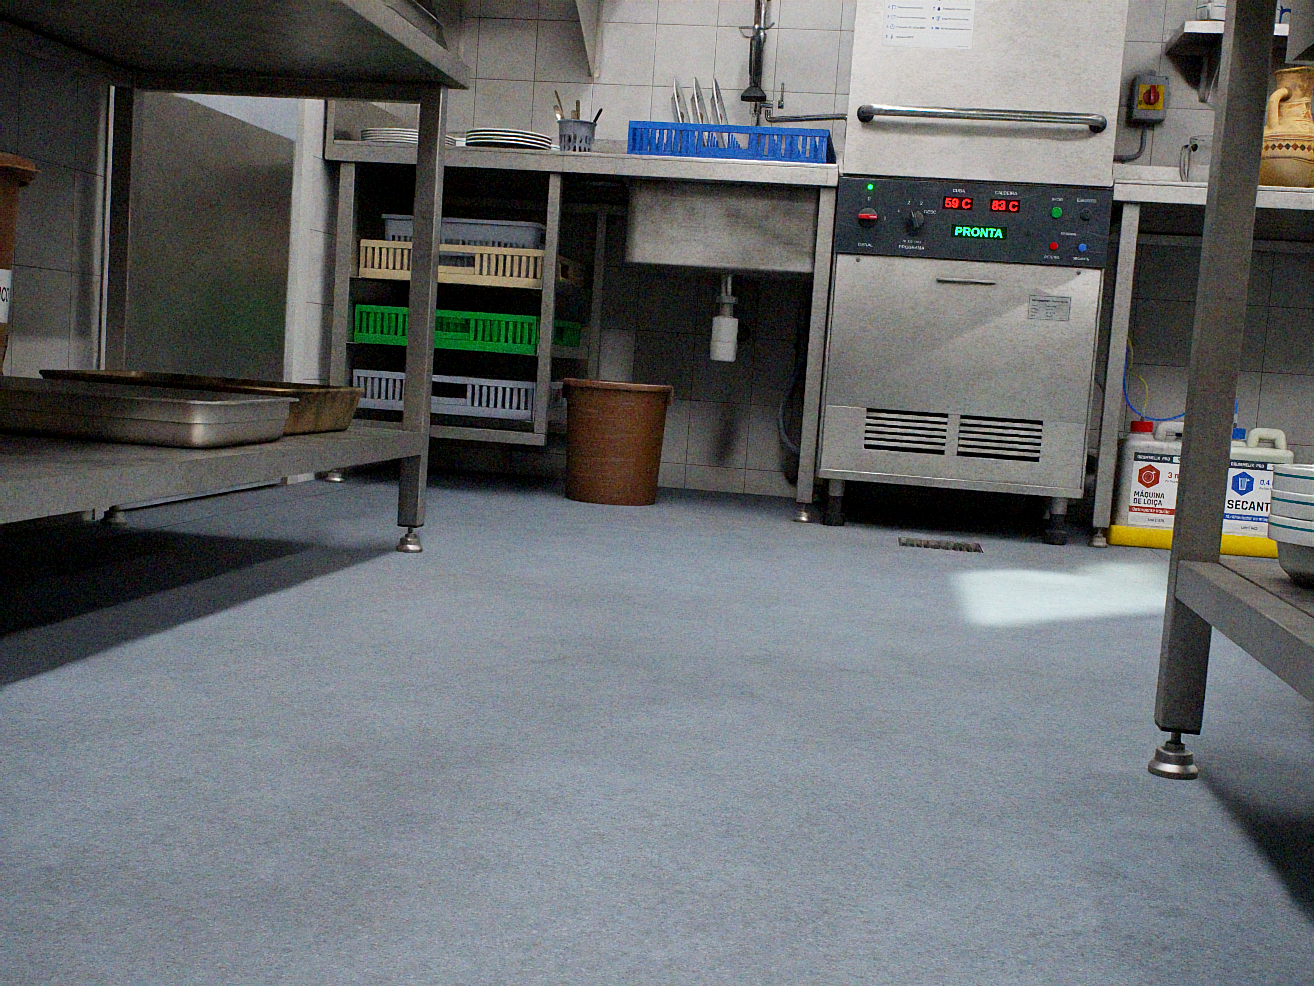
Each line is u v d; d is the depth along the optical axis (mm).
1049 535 3626
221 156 3266
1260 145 1427
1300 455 4217
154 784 1236
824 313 3685
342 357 3883
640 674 1801
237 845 1103
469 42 4487
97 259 2800
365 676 1687
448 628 2008
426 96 2636
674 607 2308
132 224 2751
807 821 1260
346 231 3855
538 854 1130
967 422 3604
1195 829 1316
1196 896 1139
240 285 3414
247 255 3438
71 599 2027
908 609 2452
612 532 3239
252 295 3482
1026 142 3518
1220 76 1455
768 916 1035
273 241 3573
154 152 2975
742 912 1039
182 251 3125
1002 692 1843
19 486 1444
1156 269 4237
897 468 3638
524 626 2061
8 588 2076
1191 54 4165
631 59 4417
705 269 3800
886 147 3568
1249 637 1169
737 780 1370
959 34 3521
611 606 2277
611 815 1239
